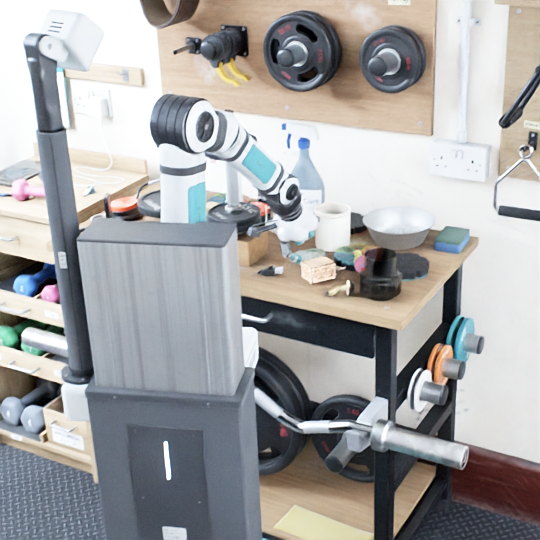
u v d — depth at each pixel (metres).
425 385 2.345
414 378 2.340
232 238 1.708
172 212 1.828
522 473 2.771
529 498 2.793
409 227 2.575
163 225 1.737
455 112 2.479
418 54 2.378
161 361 1.773
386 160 2.627
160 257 1.682
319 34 2.472
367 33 2.491
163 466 1.851
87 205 2.764
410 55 2.388
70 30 1.644
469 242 2.502
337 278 2.338
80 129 3.111
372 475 2.607
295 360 3.054
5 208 2.763
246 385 1.809
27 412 3.129
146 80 2.910
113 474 1.884
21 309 2.907
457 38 2.402
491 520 2.841
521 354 2.659
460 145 2.467
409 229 2.560
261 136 2.790
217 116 1.861
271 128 2.764
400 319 2.145
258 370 2.606
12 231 2.793
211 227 1.722
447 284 2.575
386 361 2.229
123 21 2.866
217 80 2.767
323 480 2.832
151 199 2.523
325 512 2.705
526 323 2.615
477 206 2.551
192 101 1.764
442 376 2.470
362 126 2.602
